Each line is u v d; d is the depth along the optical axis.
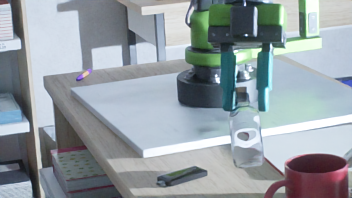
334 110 1.702
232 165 1.491
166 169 1.491
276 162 1.477
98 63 3.977
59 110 2.191
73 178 1.957
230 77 1.179
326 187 1.150
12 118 3.550
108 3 3.932
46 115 3.960
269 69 1.170
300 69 2.028
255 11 1.154
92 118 1.807
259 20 1.171
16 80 3.825
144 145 1.564
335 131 1.616
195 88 1.769
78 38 3.927
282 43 1.184
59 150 2.150
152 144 1.567
